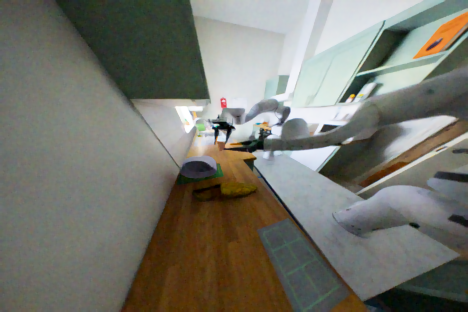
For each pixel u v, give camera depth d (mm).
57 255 138
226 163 710
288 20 1563
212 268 232
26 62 158
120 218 228
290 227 307
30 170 136
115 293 185
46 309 121
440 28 686
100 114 249
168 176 487
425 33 781
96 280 167
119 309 185
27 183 131
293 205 487
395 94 159
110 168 237
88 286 157
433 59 715
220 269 230
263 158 987
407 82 898
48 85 175
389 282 264
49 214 141
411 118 163
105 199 210
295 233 291
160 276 222
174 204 398
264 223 322
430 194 231
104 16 246
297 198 526
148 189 336
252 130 3093
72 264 148
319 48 1435
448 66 700
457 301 362
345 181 1542
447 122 794
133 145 325
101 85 273
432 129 854
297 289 200
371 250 325
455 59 673
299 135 235
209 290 203
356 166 1397
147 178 346
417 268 286
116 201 230
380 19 948
